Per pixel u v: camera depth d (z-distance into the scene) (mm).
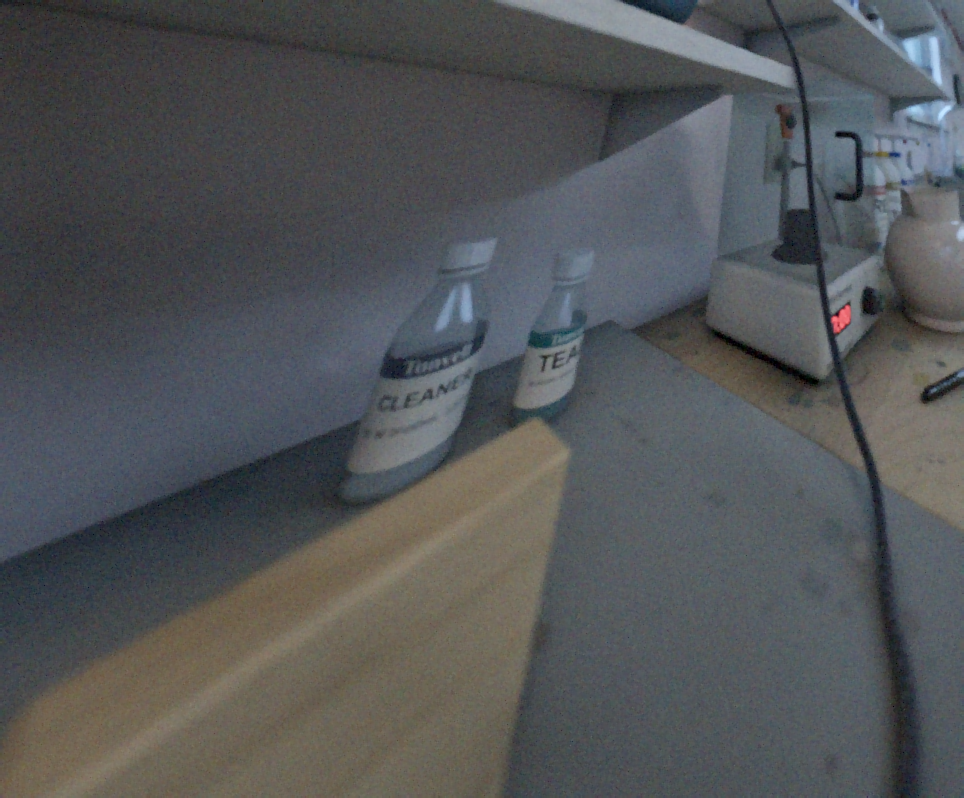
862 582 157
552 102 367
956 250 429
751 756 111
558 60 242
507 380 278
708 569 160
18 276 165
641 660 131
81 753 60
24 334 164
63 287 172
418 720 86
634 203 427
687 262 479
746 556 166
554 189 357
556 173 361
